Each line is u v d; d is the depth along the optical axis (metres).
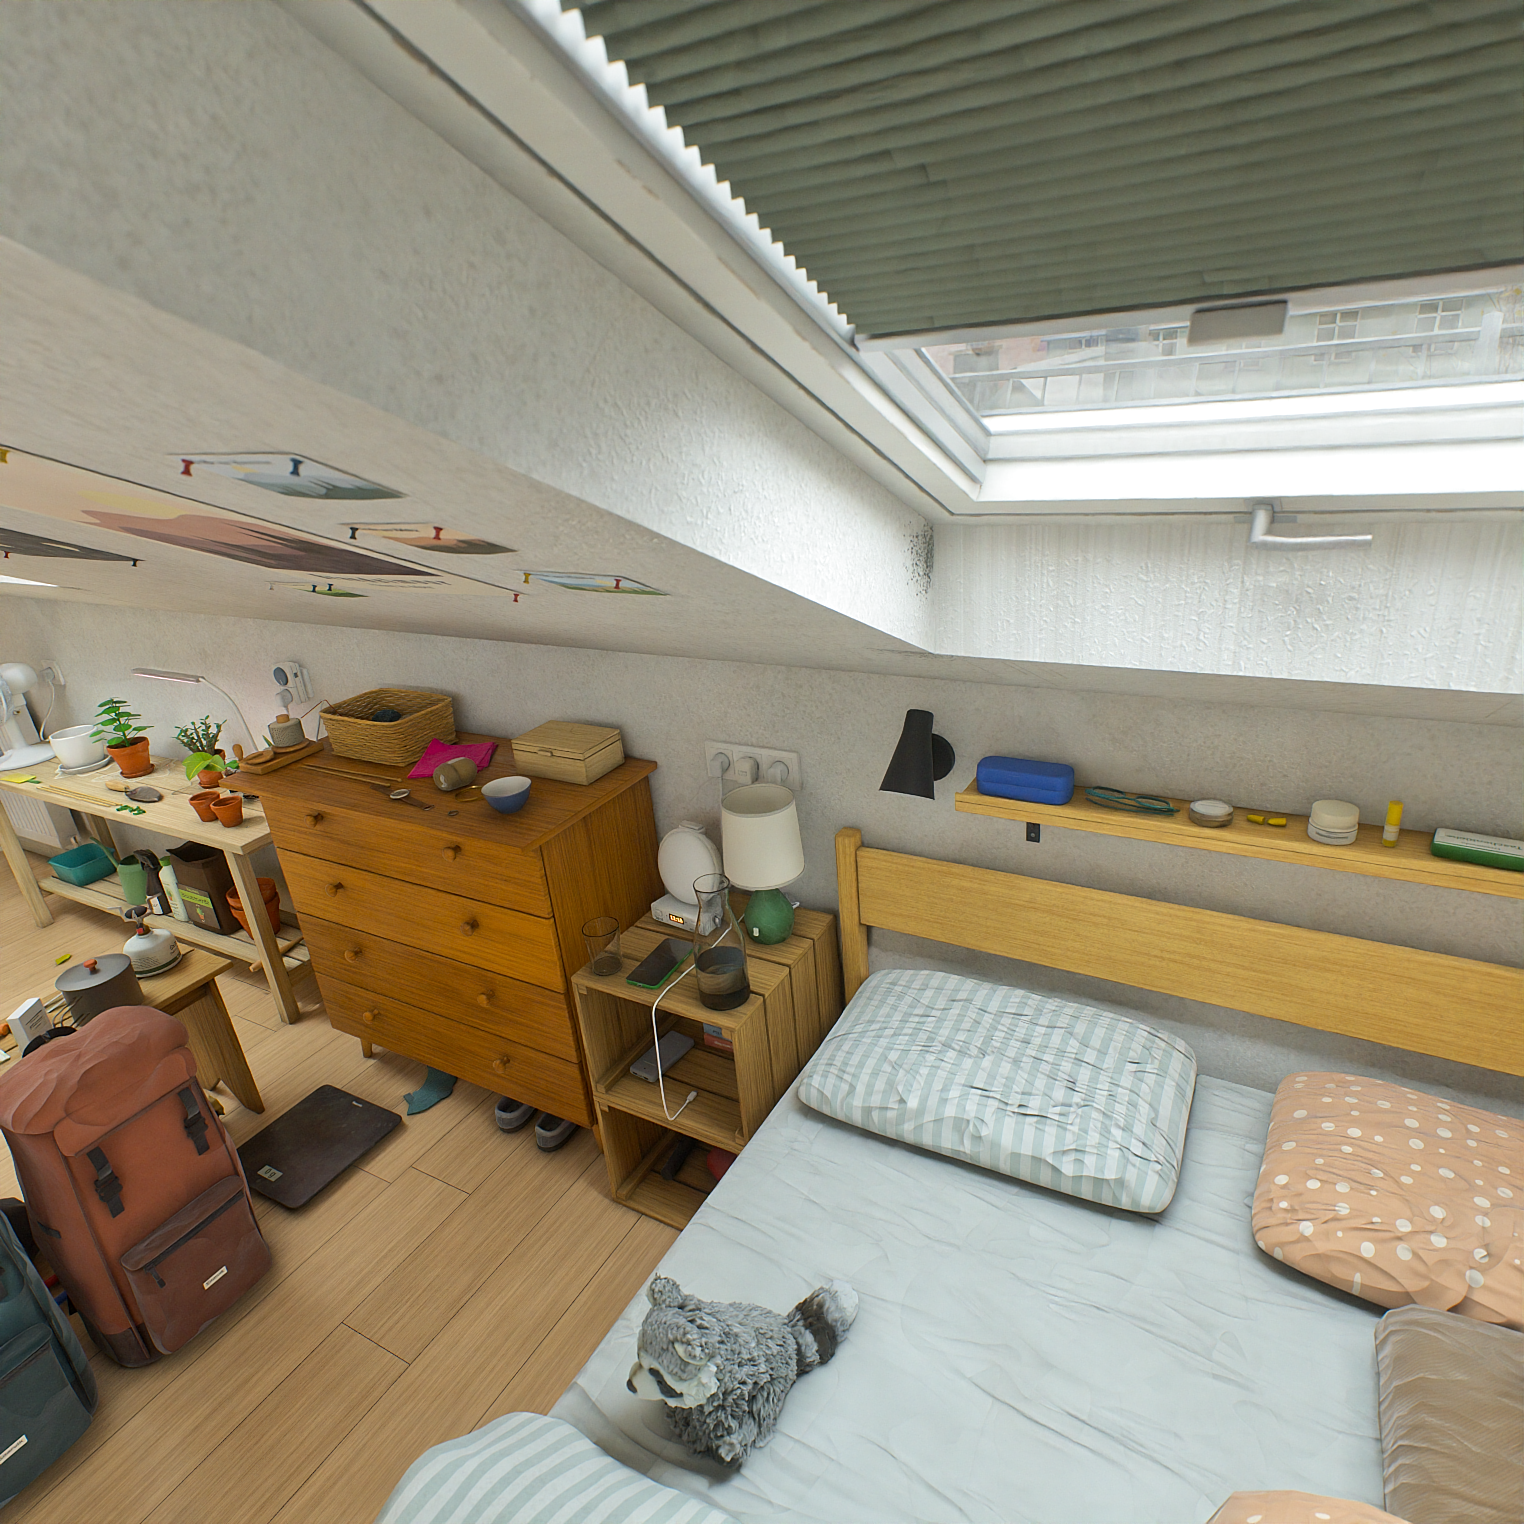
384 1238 2.099
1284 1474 1.098
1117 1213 1.417
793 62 0.503
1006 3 0.449
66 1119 1.673
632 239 0.658
